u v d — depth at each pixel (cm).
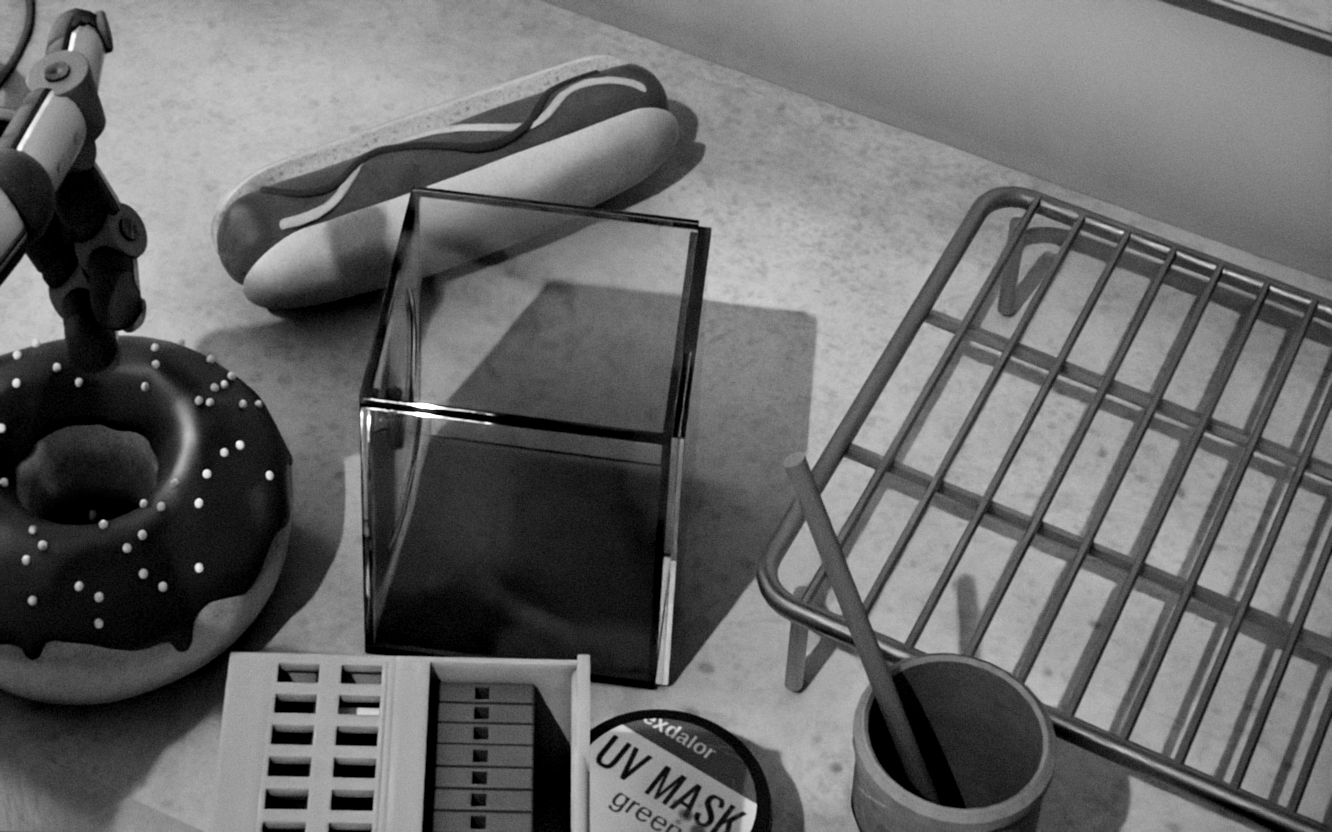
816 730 70.2
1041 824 68.5
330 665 56.6
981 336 76.1
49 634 66.8
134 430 71.7
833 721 70.5
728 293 82.0
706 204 84.9
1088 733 65.7
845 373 79.8
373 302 80.8
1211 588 74.6
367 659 56.8
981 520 75.9
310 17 90.6
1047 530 70.9
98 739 68.7
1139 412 79.4
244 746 55.0
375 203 79.5
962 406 79.1
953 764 65.2
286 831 54.9
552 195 81.2
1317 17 80.2
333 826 53.8
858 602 61.0
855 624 61.1
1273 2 80.6
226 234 78.3
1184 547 75.6
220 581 68.2
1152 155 87.1
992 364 80.5
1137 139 87.0
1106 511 71.2
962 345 81.0
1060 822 68.6
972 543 75.2
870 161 86.9
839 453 72.1
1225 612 69.5
